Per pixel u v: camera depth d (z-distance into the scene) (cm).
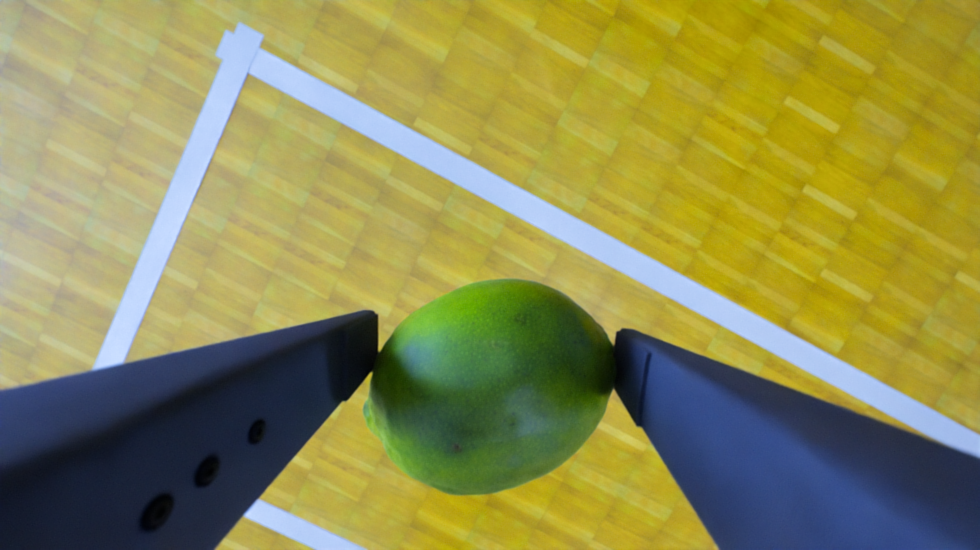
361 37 30.8
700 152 31.9
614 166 32.0
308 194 32.2
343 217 32.4
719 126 31.6
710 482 5.3
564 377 7.6
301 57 30.9
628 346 8.7
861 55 31.1
